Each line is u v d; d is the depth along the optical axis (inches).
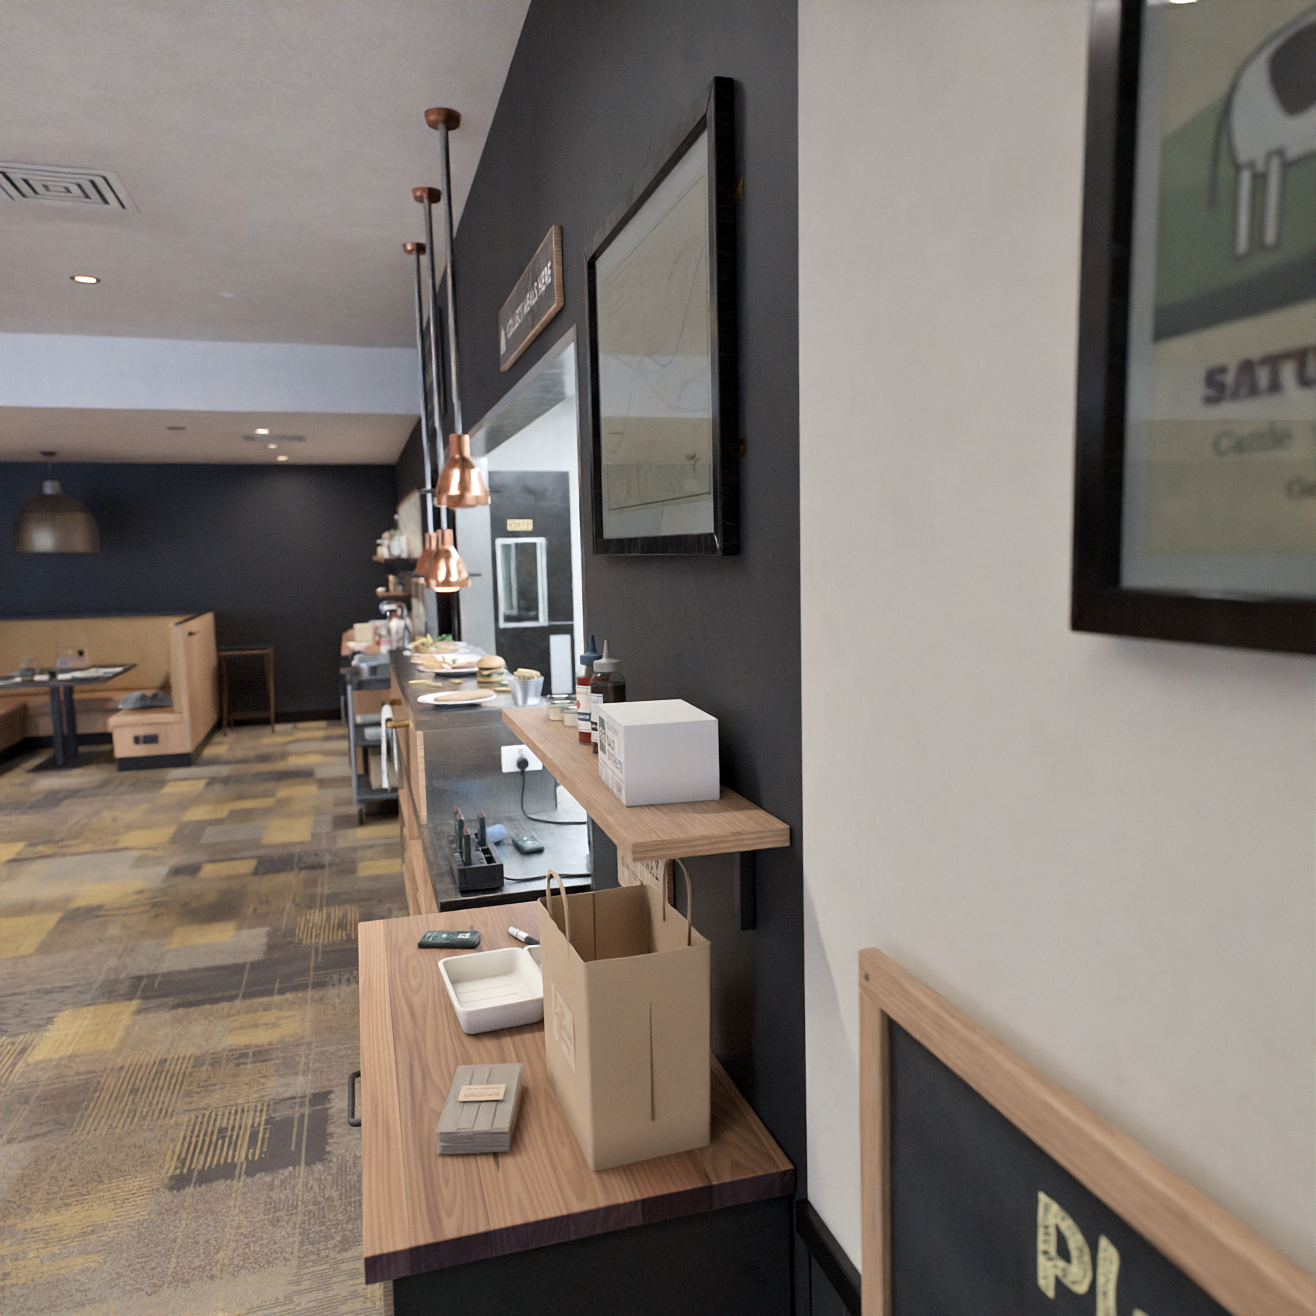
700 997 53.10
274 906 202.08
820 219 44.12
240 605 411.03
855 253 41.33
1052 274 30.16
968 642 35.12
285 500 411.74
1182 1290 25.96
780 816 51.78
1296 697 23.17
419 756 118.02
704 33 56.28
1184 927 26.67
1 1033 152.23
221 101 121.92
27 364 245.60
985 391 33.49
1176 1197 25.37
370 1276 46.78
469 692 124.40
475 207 147.39
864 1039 40.57
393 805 279.50
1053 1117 29.56
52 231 169.27
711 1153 53.50
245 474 406.87
